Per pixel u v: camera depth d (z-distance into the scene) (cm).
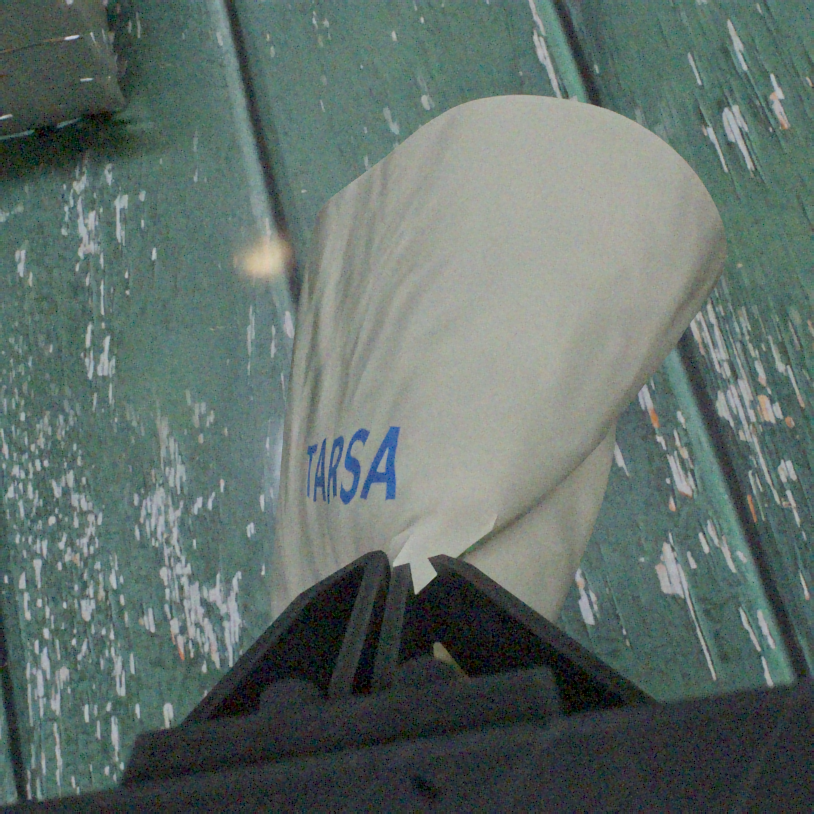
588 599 27.0
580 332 11.3
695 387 28.3
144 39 33.1
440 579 8.8
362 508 10.7
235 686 7.3
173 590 28.1
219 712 7.2
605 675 6.5
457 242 12.4
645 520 27.4
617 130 13.1
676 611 26.7
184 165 31.7
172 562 28.3
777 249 29.2
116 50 33.1
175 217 31.2
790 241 29.2
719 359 28.4
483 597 7.9
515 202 12.4
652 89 31.0
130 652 27.7
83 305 30.7
